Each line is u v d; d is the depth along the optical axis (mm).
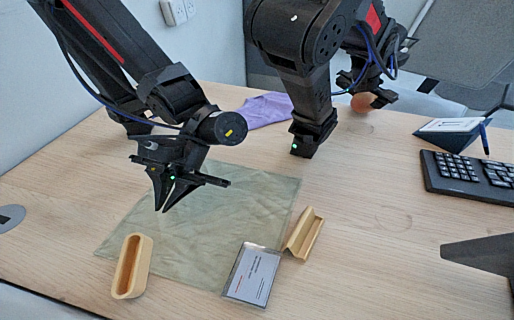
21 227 410
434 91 2036
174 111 320
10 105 466
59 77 533
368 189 479
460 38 992
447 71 1096
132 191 465
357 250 393
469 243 268
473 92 1775
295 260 380
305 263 378
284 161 527
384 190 478
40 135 536
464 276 368
